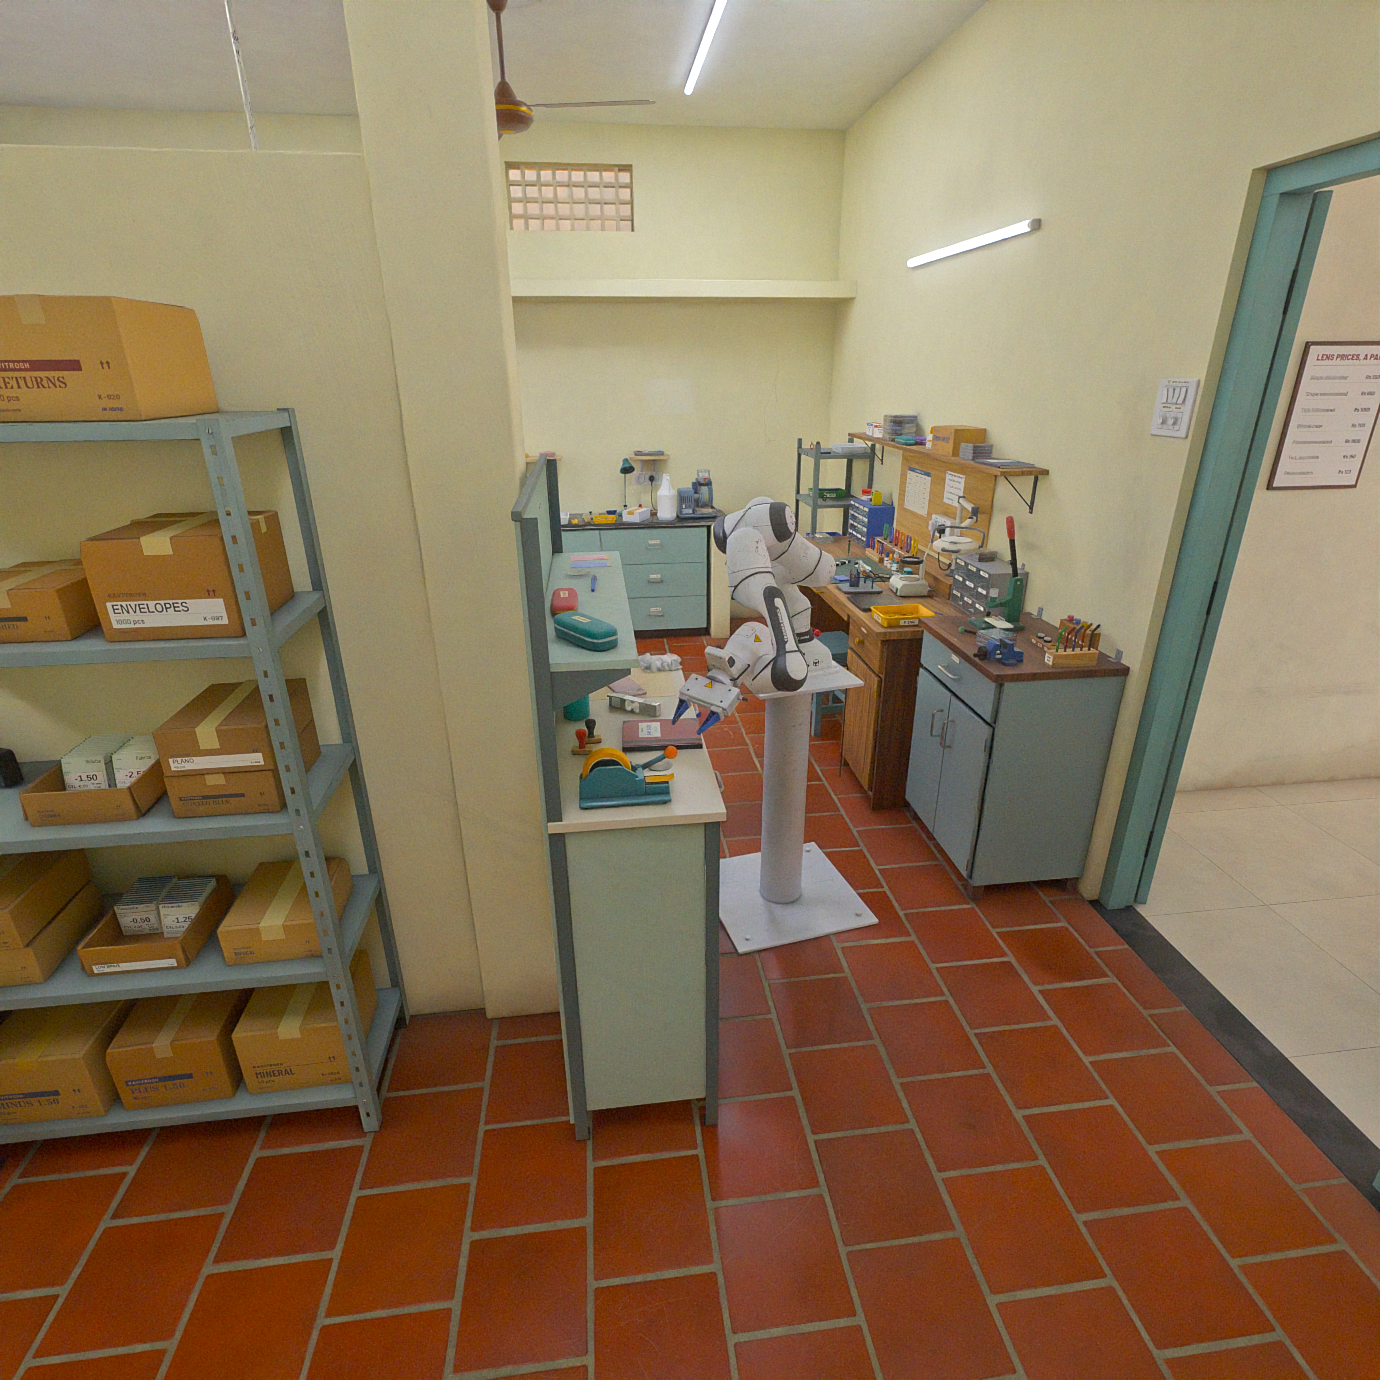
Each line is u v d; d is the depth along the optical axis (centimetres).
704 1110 199.6
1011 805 262.2
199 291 154.9
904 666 309.9
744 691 456.7
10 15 317.0
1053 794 262.7
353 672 188.0
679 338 510.7
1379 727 346.6
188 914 184.1
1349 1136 191.9
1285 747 344.2
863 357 469.5
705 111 441.5
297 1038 186.0
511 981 223.4
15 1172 185.4
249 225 151.8
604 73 383.4
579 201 481.6
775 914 268.9
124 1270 164.9
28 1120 183.2
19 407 129.9
